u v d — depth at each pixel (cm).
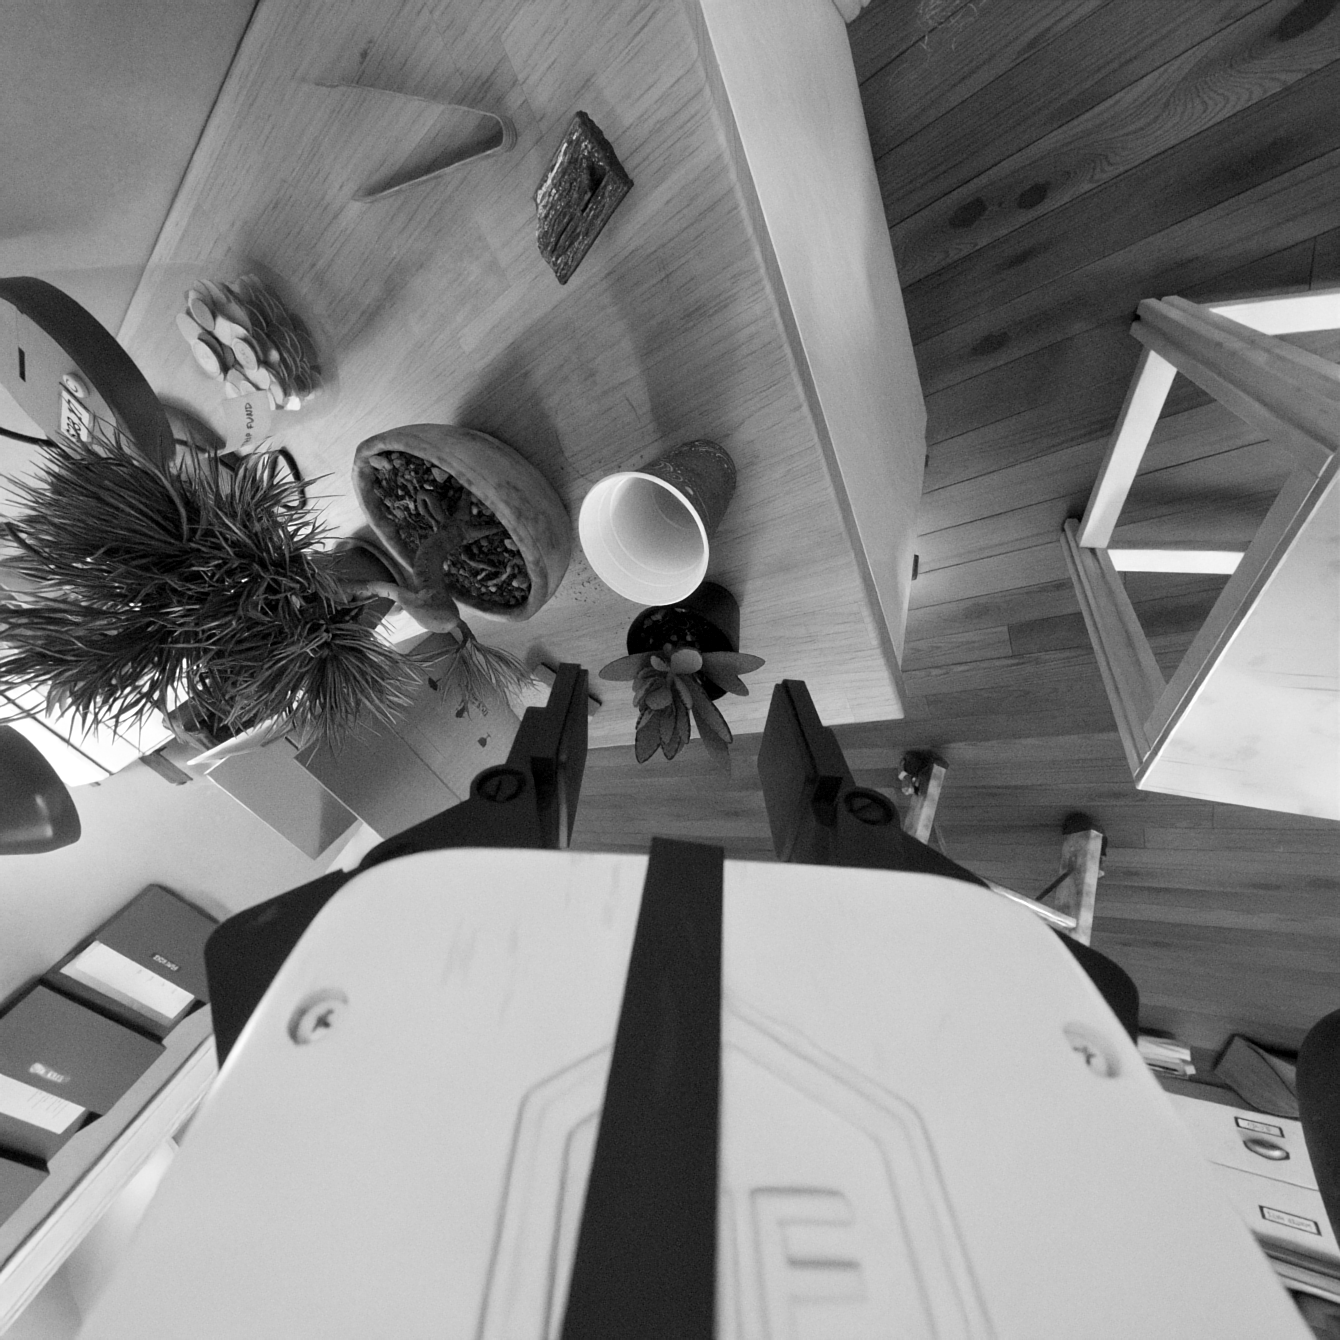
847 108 61.1
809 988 5.9
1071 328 79.4
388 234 34.7
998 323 82.1
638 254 30.2
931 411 92.5
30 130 29.5
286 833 64.9
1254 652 43.1
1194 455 83.3
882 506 47.7
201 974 148.3
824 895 6.9
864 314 52.8
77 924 135.1
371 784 49.8
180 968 144.9
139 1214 301.4
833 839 9.9
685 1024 5.2
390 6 27.3
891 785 153.9
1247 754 48.6
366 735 50.3
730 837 203.5
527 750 11.8
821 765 11.0
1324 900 125.0
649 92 25.8
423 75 28.6
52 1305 263.8
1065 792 132.9
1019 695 120.7
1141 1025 182.5
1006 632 112.5
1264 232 67.3
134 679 22.9
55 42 26.3
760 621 43.2
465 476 35.2
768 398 32.4
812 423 32.6
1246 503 84.7
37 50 26.2
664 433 36.2
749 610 42.9
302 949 6.0
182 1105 145.5
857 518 38.9
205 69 31.6
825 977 6.0
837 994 5.8
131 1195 315.4
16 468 63.8
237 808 164.7
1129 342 78.1
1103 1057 5.8
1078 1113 5.2
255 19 29.9
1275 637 41.9
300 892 8.7
